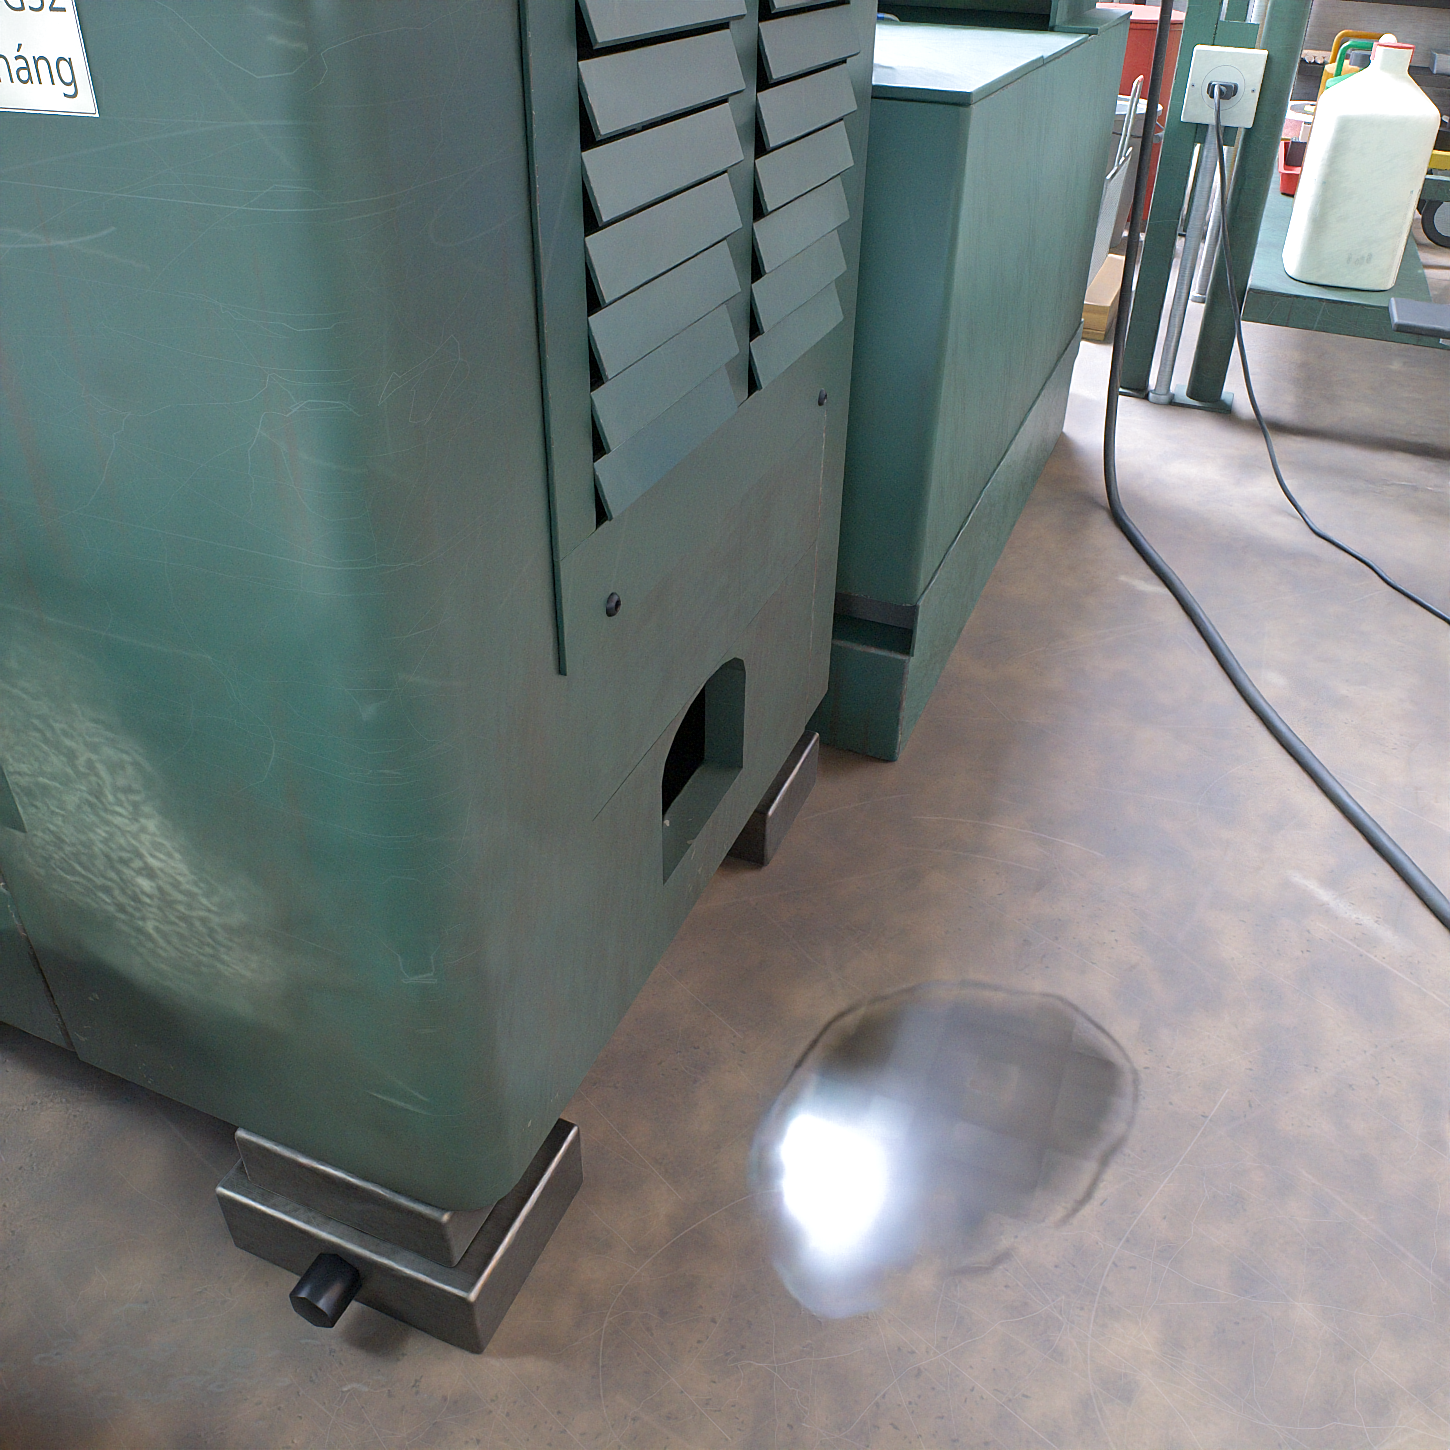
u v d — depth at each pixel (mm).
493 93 358
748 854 888
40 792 503
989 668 1120
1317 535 1364
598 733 538
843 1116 712
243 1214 607
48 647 449
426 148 335
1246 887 881
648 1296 619
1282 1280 629
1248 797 968
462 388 379
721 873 885
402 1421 565
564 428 439
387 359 345
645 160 442
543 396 425
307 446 352
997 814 946
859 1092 727
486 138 360
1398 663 1141
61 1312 603
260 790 444
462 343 374
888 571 909
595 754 540
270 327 334
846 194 677
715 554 624
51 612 437
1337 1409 573
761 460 646
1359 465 1536
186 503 382
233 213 319
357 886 451
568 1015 580
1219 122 1386
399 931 458
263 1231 608
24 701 473
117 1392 571
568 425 441
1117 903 865
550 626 472
